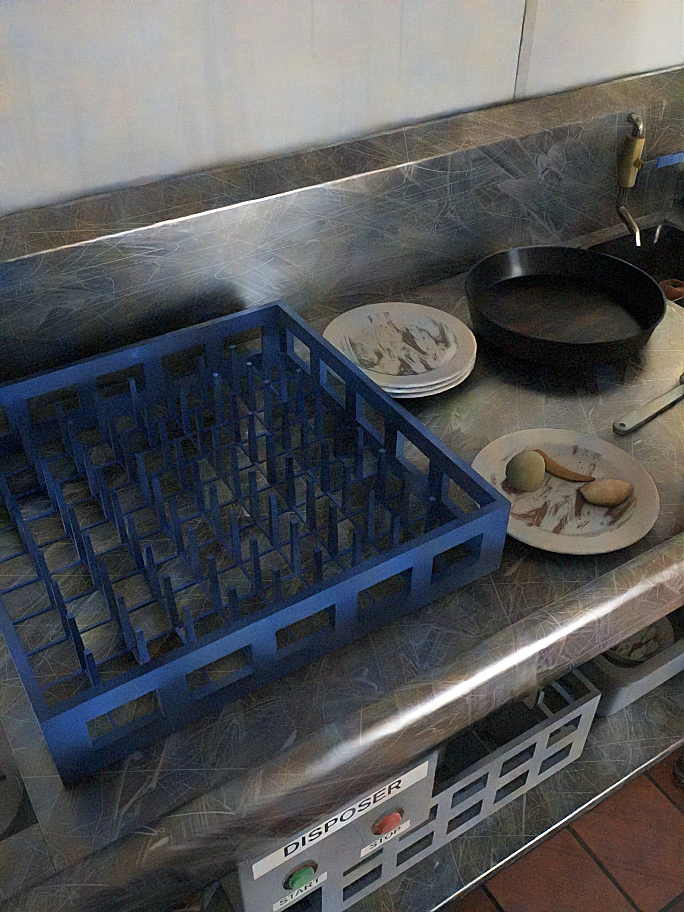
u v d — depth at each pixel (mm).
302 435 1043
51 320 1134
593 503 1029
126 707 828
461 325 1294
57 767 745
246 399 1213
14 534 1007
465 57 1339
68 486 1072
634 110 1503
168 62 1100
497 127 1380
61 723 715
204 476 1087
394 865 1254
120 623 890
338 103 1264
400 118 1337
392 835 881
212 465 1083
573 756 1415
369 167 1277
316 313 1372
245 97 1182
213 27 1106
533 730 1270
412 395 1187
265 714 823
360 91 1273
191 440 1125
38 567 932
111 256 1129
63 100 1058
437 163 1334
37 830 735
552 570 966
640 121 1490
